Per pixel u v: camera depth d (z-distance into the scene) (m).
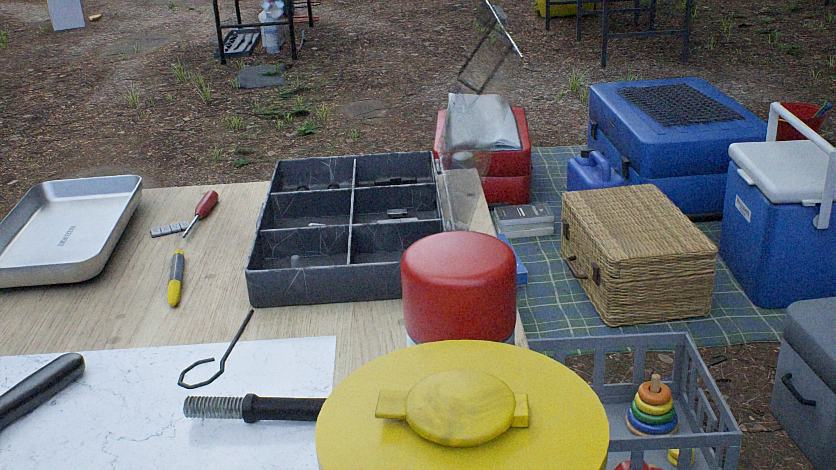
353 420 0.375
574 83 4.291
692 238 2.313
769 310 2.265
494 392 0.371
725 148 2.686
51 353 0.761
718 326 2.207
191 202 1.063
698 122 2.789
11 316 0.826
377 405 0.369
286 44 5.417
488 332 0.459
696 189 2.741
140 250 0.946
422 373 0.404
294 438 0.638
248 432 0.647
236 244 0.948
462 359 0.413
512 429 0.363
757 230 2.235
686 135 2.705
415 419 0.357
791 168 2.235
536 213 2.744
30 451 0.638
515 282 0.468
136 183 1.061
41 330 0.799
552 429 0.362
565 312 2.310
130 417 0.670
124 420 0.667
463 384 0.377
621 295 2.183
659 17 5.603
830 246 2.185
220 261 0.912
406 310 0.473
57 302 0.847
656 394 1.798
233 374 0.718
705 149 2.682
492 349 0.420
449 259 0.464
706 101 2.997
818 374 1.668
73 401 0.693
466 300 0.446
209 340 0.769
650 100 2.987
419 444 0.357
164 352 0.754
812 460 1.719
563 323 2.261
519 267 2.451
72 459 0.627
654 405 1.798
